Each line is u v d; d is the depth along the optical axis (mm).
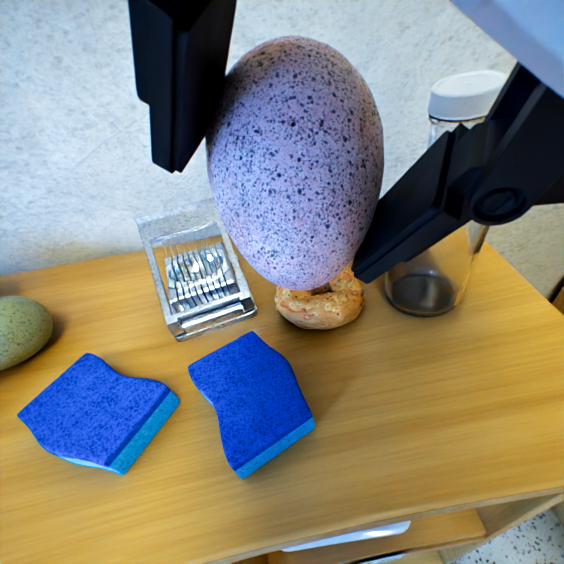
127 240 452
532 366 258
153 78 71
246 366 261
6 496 249
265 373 254
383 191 460
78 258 461
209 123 97
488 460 218
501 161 66
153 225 340
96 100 341
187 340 327
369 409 251
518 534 832
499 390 248
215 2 70
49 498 243
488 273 330
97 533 223
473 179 76
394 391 258
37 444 273
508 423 232
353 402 257
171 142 84
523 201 74
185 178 405
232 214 94
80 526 227
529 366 258
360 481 219
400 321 305
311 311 291
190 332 321
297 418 226
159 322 350
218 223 343
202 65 76
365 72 360
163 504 228
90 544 219
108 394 262
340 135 84
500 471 213
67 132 357
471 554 817
